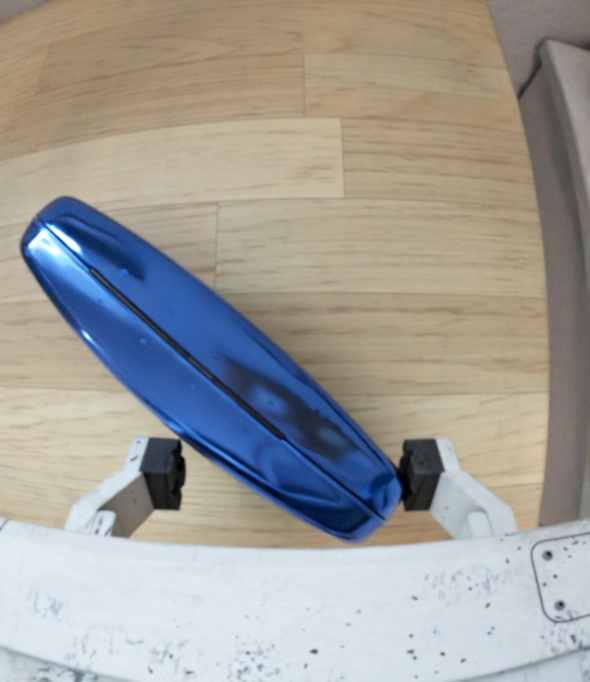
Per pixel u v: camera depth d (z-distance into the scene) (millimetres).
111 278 132
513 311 190
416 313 194
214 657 80
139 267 134
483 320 191
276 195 200
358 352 195
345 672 77
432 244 194
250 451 127
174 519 198
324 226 198
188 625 86
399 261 195
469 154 194
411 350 193
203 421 128
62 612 85
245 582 96
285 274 199
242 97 204
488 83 195
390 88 198
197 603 91
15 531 103
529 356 189
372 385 194
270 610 90
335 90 200
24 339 208
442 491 135
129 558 100
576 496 284
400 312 194
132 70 210
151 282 133
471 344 191
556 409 333
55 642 78
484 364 190
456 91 196
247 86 204
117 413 202
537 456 186
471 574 94
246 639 84
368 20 201
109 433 202
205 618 88
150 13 211
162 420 131
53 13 218
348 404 194
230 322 133
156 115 207
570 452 303
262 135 202
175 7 210
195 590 94
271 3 205
